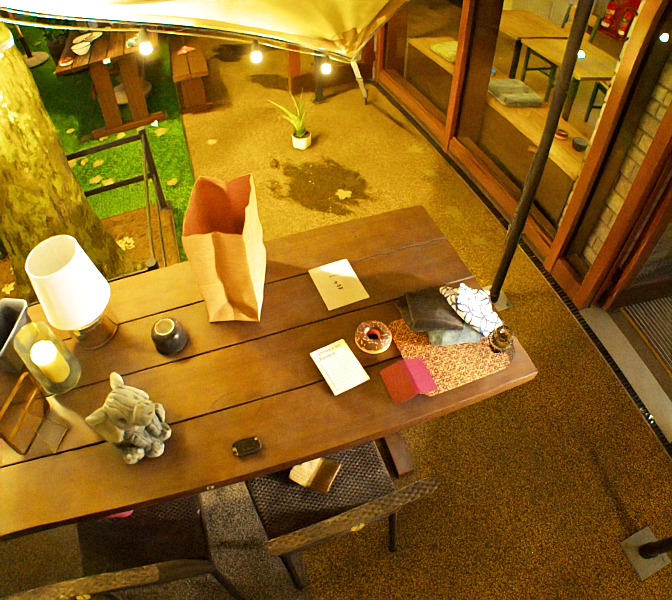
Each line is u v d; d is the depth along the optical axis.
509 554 1.638
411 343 1.360
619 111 1.750
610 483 1.797
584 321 2.363
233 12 1.530
